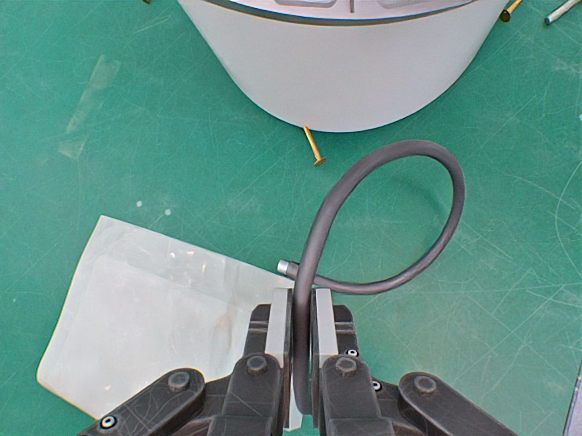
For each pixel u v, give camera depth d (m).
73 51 0.346
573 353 0.248
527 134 0.278
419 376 0.099
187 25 0.334
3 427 0.292
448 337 0.261
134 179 0.314
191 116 0.318
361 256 0.278
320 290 0.142
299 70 0.209
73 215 0.316
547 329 0.253
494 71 0.290
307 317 0.139
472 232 0.271
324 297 0.137
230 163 0.305
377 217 0.282
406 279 0.264
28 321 0.305
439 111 0.290
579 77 0.280
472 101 0.288
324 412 0.104
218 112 0.315
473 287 0.264
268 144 0.304
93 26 0.348
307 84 0.223
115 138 0.323
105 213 0.312
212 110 0.316
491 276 0.264
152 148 0.317
